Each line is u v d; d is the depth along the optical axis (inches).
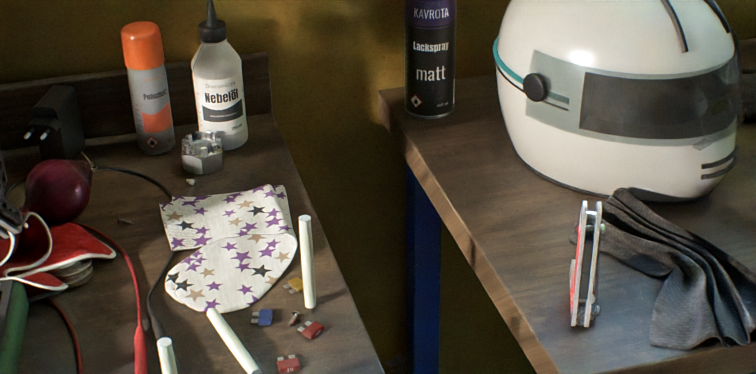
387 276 62.11
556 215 44.95
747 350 38.01
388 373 66.05
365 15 53.21
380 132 56.95
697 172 44.07
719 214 44.90
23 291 38.74
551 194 46.39
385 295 62.79
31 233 41.20
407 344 63.16
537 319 38.99
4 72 49.42
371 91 55.52
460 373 67.84
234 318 39.21
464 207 45.55
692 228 44.01
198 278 41.05
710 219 44.58
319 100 54.91
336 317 39.20
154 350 37.70
